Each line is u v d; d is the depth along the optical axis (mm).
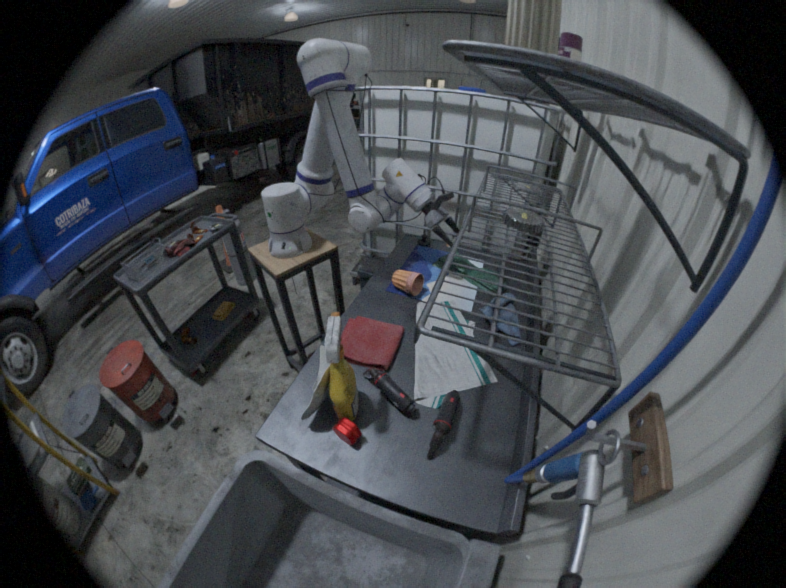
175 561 344
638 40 304
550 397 673
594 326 526
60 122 4644
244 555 544
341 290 1410
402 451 608
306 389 721
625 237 447
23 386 1074
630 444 219
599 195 616
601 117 612
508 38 263
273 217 1059
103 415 980
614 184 521
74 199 1476
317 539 668
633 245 411
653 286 306
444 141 1160
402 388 737
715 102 146
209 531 435
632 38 328
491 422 663
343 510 570
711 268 200
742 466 93
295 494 698
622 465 280
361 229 957
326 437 625
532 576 339
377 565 622
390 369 782
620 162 184
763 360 105
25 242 1038
